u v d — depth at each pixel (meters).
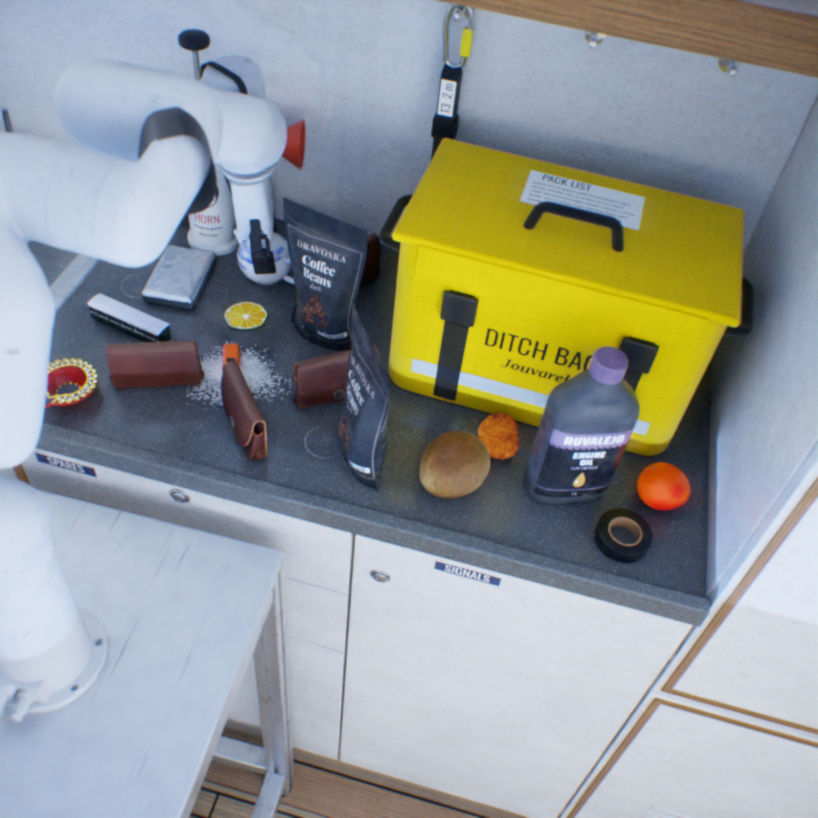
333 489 1.059
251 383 1.164
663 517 1.077
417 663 1.276
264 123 0.945
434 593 1.118
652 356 1.002
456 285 1.011
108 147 0.755
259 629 1.037
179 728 0.911
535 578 1.011
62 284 1.260
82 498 1.171
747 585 0.934
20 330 0.669
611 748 1.318
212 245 1.328
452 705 1.351
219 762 1.709
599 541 1.029
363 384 0.969
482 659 1.215
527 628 1.123
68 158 0.680
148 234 0.687
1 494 0.723
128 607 0.998
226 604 1.012
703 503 1.098
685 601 0.980
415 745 1.508
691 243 1.030
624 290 0.958
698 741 1.230
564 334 1.028
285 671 1.294
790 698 1.084
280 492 1.030
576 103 1.145
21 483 0.751
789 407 0.882
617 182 1.106
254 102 0.931
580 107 1.147
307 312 1.178
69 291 1.249
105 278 1.281
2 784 0.858
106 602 1.000
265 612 1.049
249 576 1.040
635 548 1.018
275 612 1.107
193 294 1.244
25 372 0.686
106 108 0.731
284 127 1.010
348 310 1.171
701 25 0.808
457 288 1.024
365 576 1.131
